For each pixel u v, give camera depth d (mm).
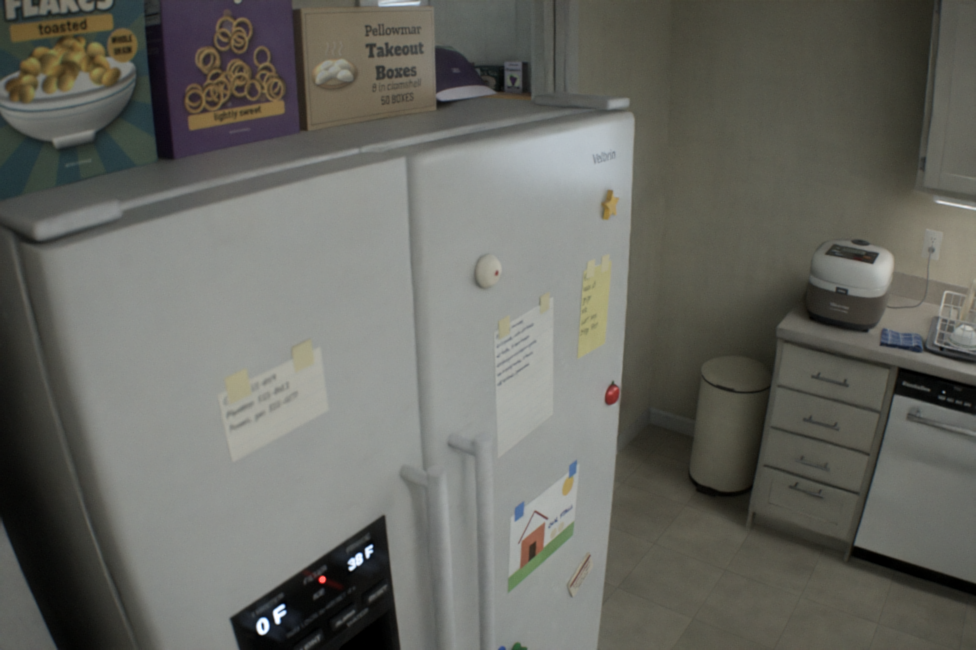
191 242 558
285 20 850
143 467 561
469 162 817
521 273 952
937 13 2040
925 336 2329
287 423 682
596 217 1083
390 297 762
